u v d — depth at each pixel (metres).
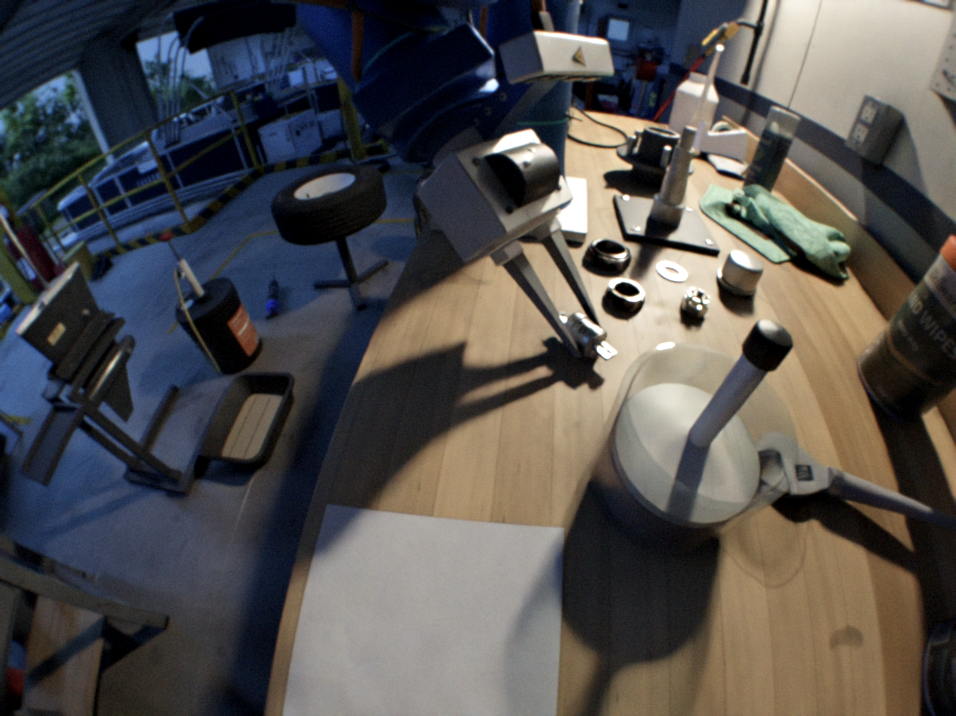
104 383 0.848
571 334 0.318
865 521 0.248
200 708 0.767
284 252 2.033
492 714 0.183
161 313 1.762
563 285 0.385
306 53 6.237
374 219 1.399
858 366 0.346
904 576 0.218
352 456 0.270
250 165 3.045
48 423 0.625
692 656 0.201
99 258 2.362
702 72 0.954
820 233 0.462
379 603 0.215
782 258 0.463
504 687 0.192
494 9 0.235
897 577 0.218
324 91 3.966
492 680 0.194
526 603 0.219
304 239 1.294
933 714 0.145
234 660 0.873
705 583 0.227
